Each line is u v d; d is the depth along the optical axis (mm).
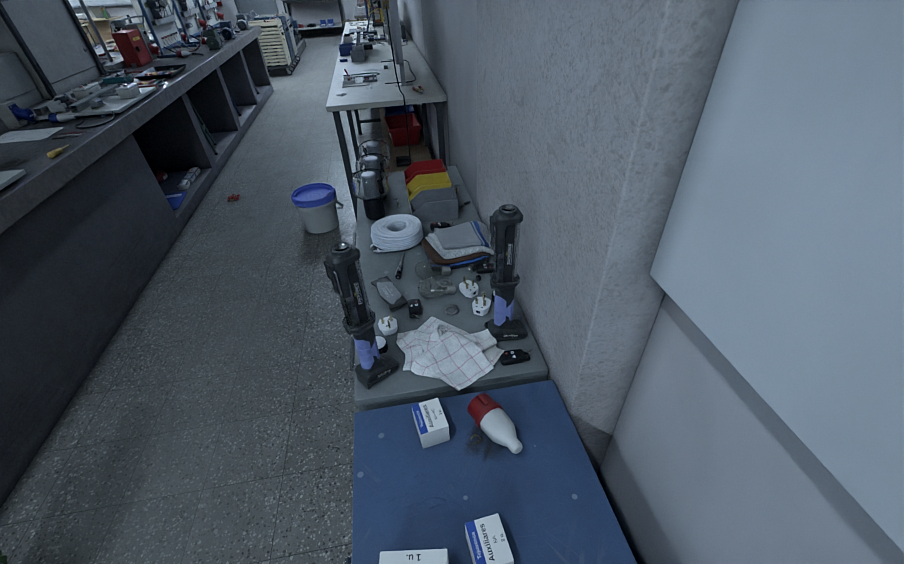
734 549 598
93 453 1726
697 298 534
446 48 2378
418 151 3754
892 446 333
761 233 426
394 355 991
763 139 408
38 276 1865
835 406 375
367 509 717
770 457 511
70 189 2121
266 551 1411
